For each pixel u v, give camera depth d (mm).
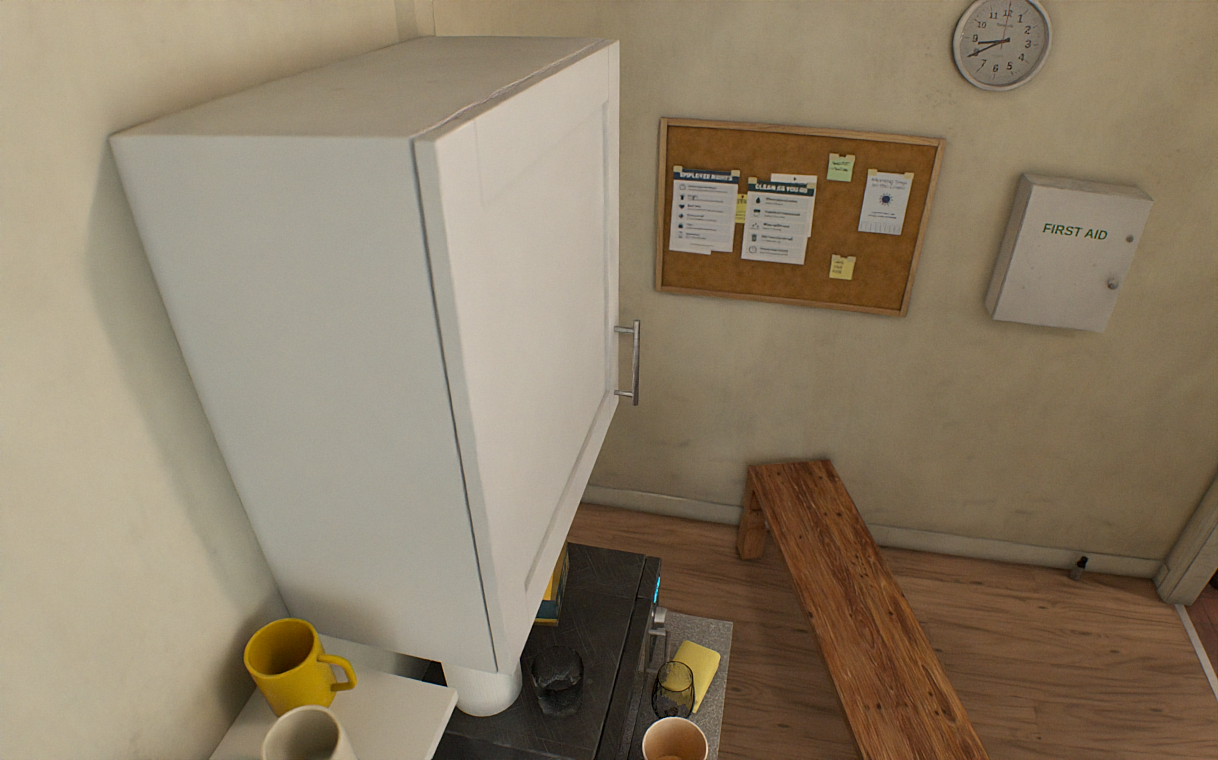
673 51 2111
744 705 2396
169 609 648
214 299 587
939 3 1874
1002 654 2542
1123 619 2650
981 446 2658
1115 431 2492
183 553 662
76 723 539
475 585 730
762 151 2213
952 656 2544
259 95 628
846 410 2700
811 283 2428
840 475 2880
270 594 810
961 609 2729
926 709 1879
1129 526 2711
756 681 2476
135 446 590
